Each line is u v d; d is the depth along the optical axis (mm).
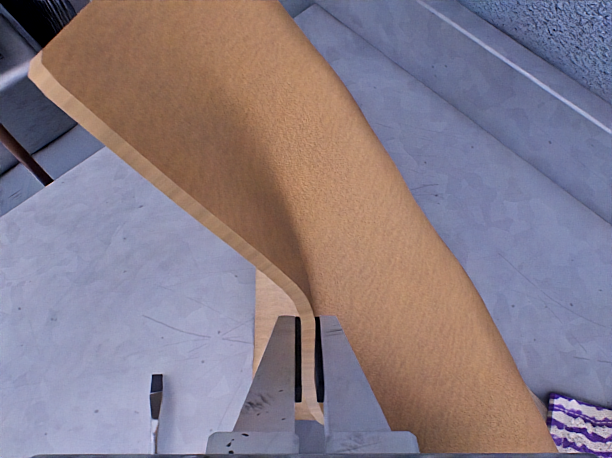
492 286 289
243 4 193
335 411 119
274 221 148
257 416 118
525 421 196
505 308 283
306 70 208
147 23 141
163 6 153
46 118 707
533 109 291
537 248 299
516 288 288
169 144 116
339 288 187
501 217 308
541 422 203
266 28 199
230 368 269
